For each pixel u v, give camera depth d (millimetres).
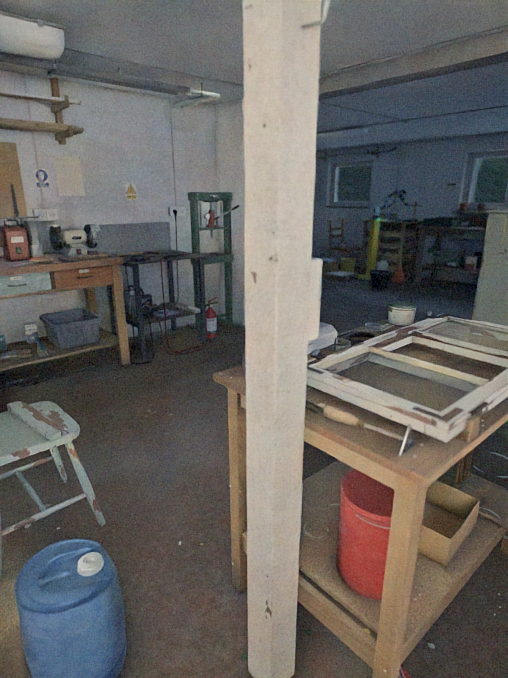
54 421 1711
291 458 975
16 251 2995
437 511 1471
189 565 1594
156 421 2613
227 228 4246
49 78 3221
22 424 1689
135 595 1474
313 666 1252
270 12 692
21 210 3289
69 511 1867
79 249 3263
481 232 5916
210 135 4219
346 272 7144
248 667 1233
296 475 1003
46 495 1967
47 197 3403
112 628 1157
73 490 2001
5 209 3219
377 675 1043
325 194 8480
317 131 5868
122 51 2625
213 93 3466
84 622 1076
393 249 7631
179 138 4014
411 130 5787
